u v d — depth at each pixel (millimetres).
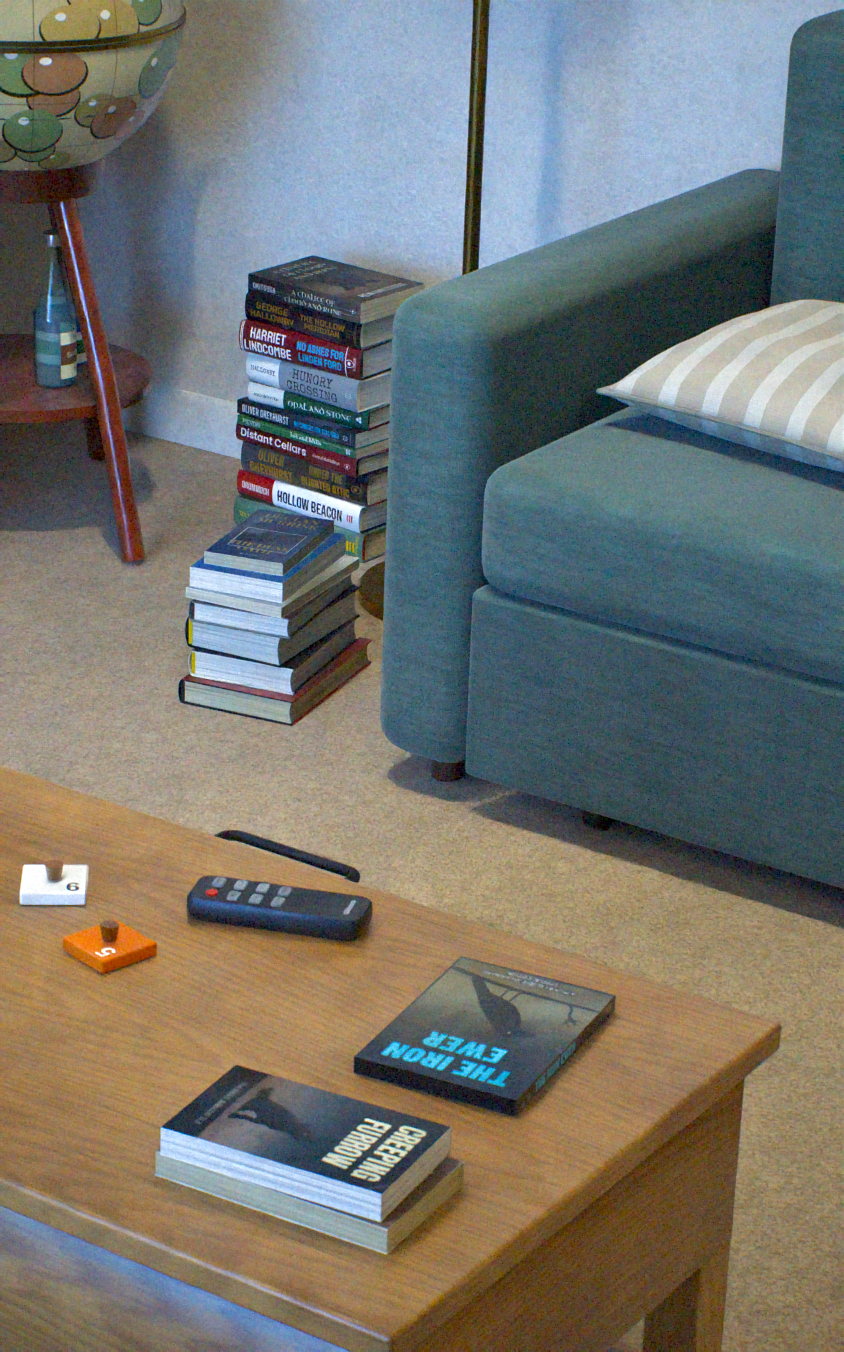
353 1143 2318
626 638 3734
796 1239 3095
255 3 4874
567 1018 2559
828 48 4128
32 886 2743
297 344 4679
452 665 3901
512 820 3937
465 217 4393
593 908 3726
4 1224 2381
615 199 4630
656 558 3672
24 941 2676
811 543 3581
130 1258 2288
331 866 2851
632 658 3737
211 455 5149
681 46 4498
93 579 4629
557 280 3889
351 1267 2247
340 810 3945
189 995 2601
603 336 3970
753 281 4271
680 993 2635
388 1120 2349
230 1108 2357
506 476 3771
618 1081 2499
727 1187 2633
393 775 4045
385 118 4807
